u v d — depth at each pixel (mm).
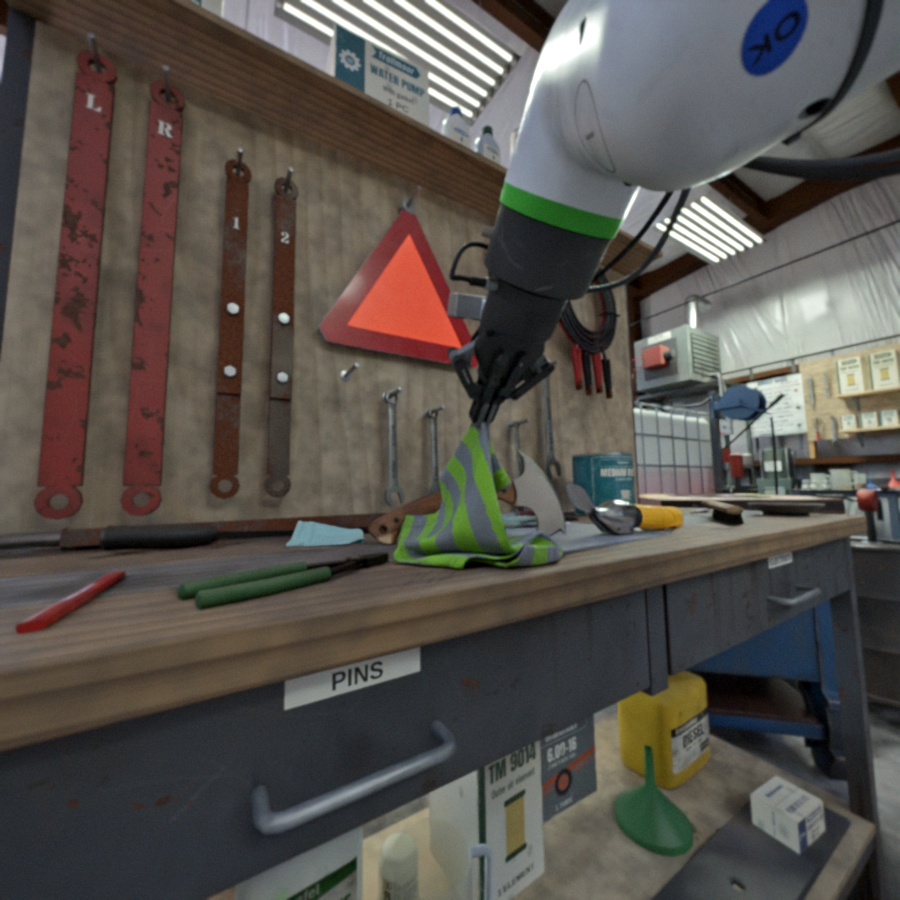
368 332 878
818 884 741
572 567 401
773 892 717
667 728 986
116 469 646
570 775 938
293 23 1956
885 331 3705
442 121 3228
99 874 219
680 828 833
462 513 425
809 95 151
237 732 259
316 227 861
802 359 4239
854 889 916
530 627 398
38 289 615
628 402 1408
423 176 1010
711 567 539
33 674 192
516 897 727
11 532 576
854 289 3894
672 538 598
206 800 247
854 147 3699
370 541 604
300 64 741
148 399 643
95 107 644
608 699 449
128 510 615
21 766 207
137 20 662
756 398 2800
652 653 503
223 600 283
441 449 979
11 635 230
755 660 1338
